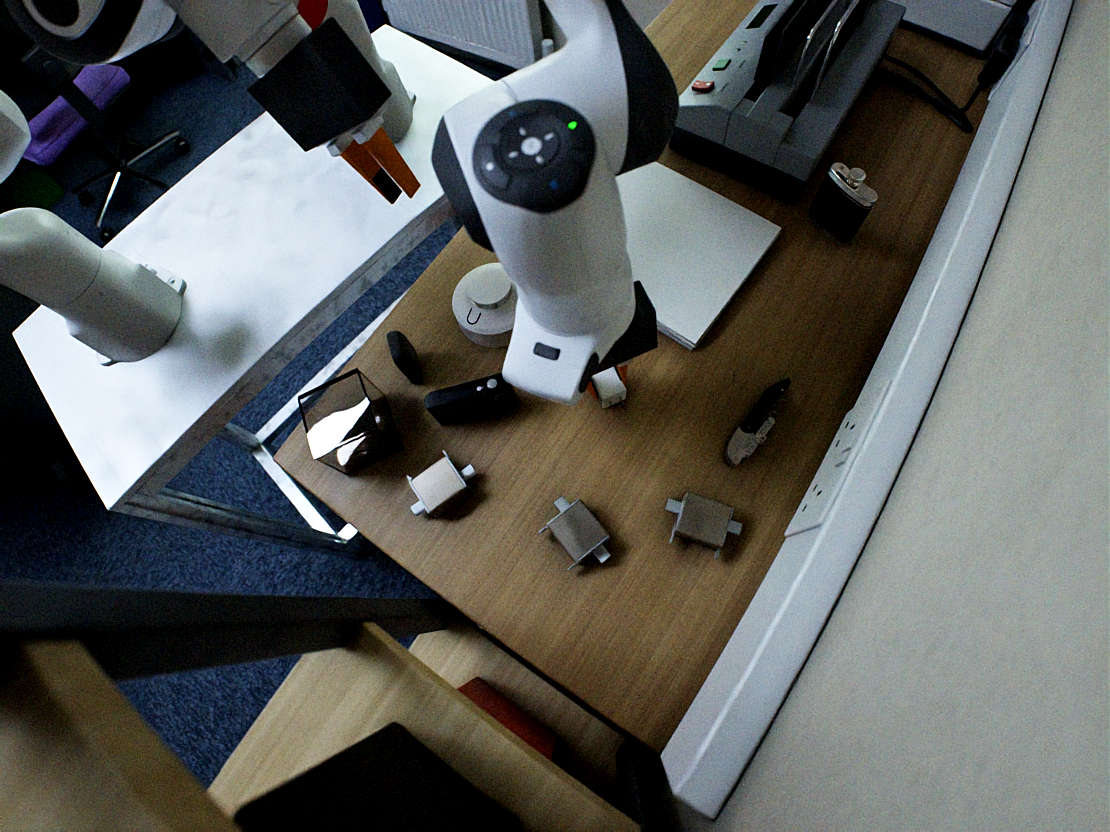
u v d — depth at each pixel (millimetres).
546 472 581
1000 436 275
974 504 265
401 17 1963
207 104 2204
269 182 838
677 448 577
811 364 595
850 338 601
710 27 806
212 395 709
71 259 590
